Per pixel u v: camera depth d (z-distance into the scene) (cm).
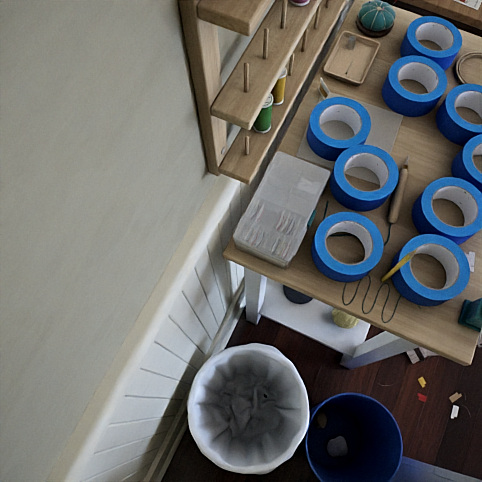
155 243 51.8
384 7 96.7
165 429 118.3
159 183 45.6
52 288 34.6
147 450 105.6
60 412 46.2
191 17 35.2
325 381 144.3
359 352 121.0
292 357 147.0
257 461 102.1
